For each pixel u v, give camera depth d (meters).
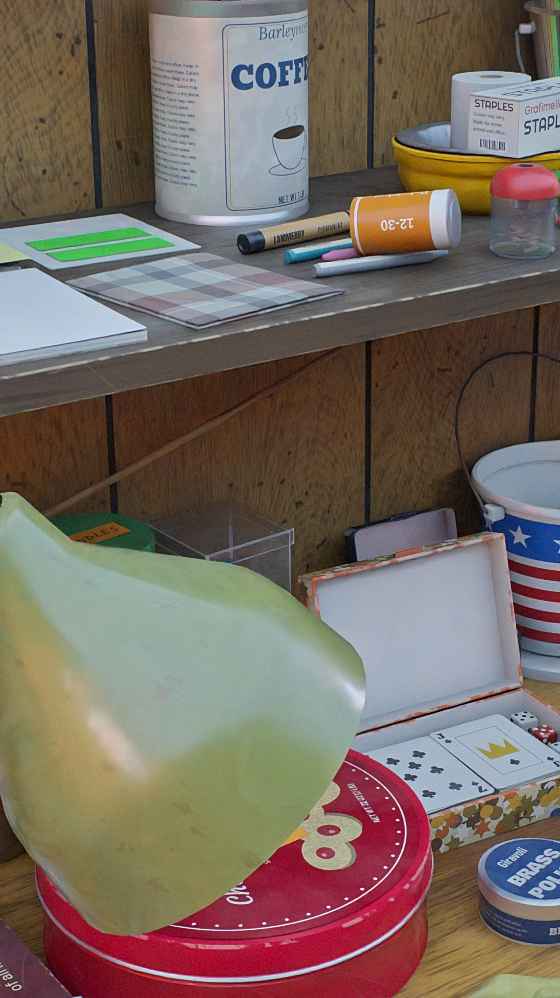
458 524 1.486
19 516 0.655
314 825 1.073
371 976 1.007
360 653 1.276
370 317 0.950
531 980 1.023
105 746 0.642
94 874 0.658
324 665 0.678
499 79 1.161
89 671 0.646
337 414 1.376
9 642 0.657
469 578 1.316
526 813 1.195
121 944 0.979
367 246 1.012
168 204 1.144
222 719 0.642
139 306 0.940
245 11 1.081
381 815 1.082
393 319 0.959
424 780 1.215
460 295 0.981
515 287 1.002
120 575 0.666
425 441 1.436
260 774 0.645
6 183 1.159
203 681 0.645
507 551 1.391
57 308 0.927
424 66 1.320
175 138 1.121
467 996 1.029
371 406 1.394
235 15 1.081
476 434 1.466
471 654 1.320
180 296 0.956
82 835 0.650
